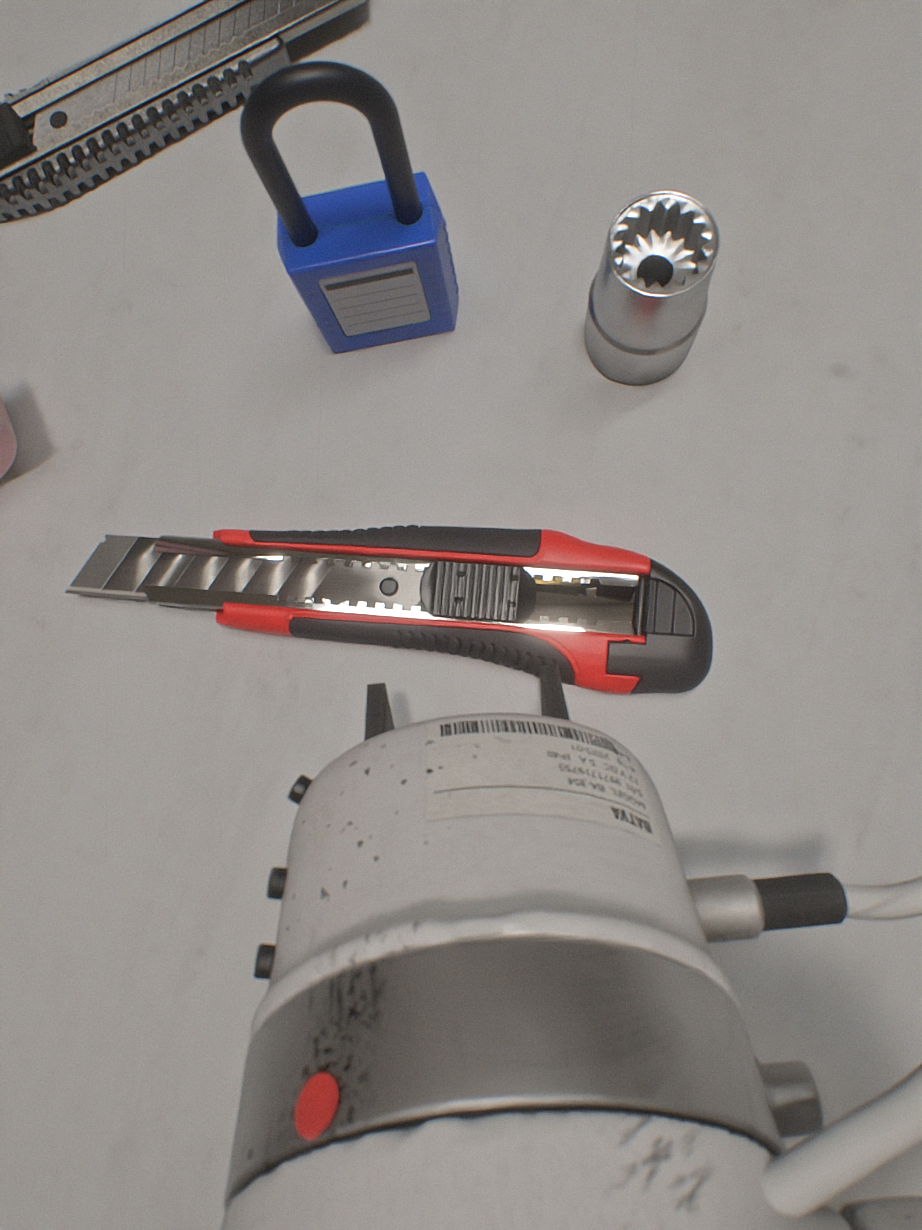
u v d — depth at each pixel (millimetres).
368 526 229
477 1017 94
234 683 229
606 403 225
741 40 230
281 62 237
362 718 224
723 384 222
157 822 228
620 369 216
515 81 236
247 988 221
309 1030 102
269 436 235
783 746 212
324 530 230
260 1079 105
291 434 234
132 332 242
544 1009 94
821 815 209
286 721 226
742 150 227
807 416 219
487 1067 89
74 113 238
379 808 137
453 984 97
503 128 235
